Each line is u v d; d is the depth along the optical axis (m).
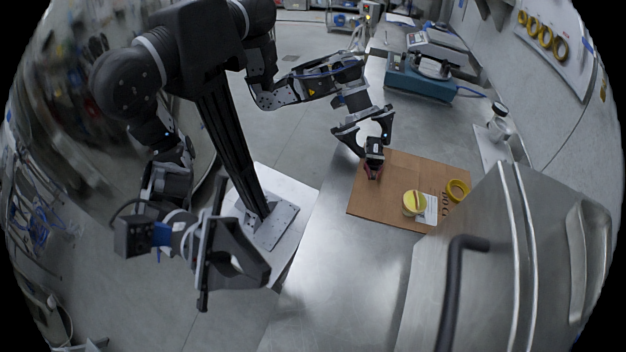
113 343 0.772
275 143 1.787
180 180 0.332
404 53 0.683
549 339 0.057
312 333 0.299
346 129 0.452
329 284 0.348
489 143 0.544
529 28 0.382
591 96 0.164
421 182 0.467
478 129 0.582
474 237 0.152
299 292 0.341
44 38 0.187
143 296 1.023
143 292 1.039
